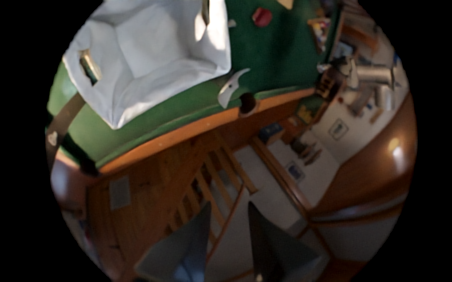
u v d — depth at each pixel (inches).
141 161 52.49
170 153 57.79
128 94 5.75
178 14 4.89
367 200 15.78
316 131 115.81
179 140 17.68
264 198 76.57
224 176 88.57
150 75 6.72
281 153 103.51
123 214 29.80
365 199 17.58
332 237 33.27
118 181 41.55
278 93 22.67
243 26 9.45
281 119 115.45
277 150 105.77
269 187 82.33
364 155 48.12
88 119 5.67
